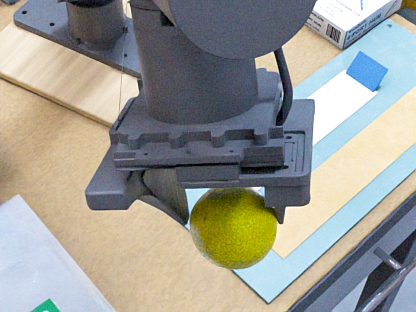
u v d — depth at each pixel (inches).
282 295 25.81
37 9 33.51
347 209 27.90
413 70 32.48
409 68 32.55
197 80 13.13
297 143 13.88
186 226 27.31
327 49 33.42
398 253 41.95
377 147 29.72
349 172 28.92
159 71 13.28
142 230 27.35
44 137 29.99
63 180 28.68
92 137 30.03
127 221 27.58
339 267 26.76
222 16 10.03
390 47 33.35
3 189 28.37
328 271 26.52
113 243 26.99
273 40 10.39
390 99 31.39
